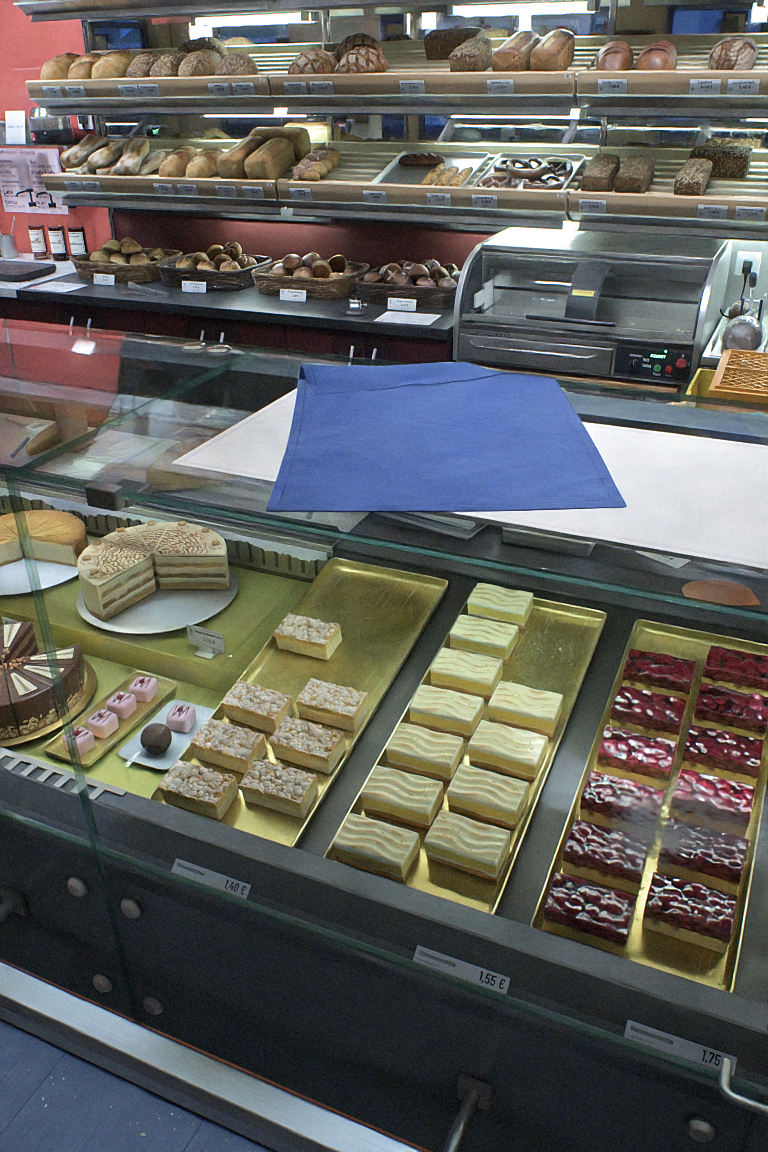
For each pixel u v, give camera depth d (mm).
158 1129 1739
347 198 3455
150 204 3890
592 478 900
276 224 4153
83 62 3727
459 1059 1093
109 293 3905
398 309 3530
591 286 3104
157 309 3755
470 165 3481
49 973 1438
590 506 845
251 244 4249
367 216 3520
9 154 4568
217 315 3650
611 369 3119
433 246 3900
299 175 3514
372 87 3230
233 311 3611
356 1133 1032
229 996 1244
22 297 4022
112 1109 1774
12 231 4779
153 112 3691
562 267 3473
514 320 3191
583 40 3266
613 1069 986
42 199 4608
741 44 2799
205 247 4356
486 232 3782
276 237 4182
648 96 2892
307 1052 1226
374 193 3392
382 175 3502
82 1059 1866
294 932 1114
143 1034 1143
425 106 3252
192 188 3692
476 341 3266
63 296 3926
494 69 3056
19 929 1413
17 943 1437
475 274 3305
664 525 812
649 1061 957
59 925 1353
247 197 3619
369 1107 1225
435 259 3922
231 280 3898
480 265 3335
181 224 4354
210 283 3951
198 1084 1086
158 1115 1762
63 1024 1158
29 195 4629
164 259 4097
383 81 3201
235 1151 1702
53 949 1395
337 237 4060
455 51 3102
